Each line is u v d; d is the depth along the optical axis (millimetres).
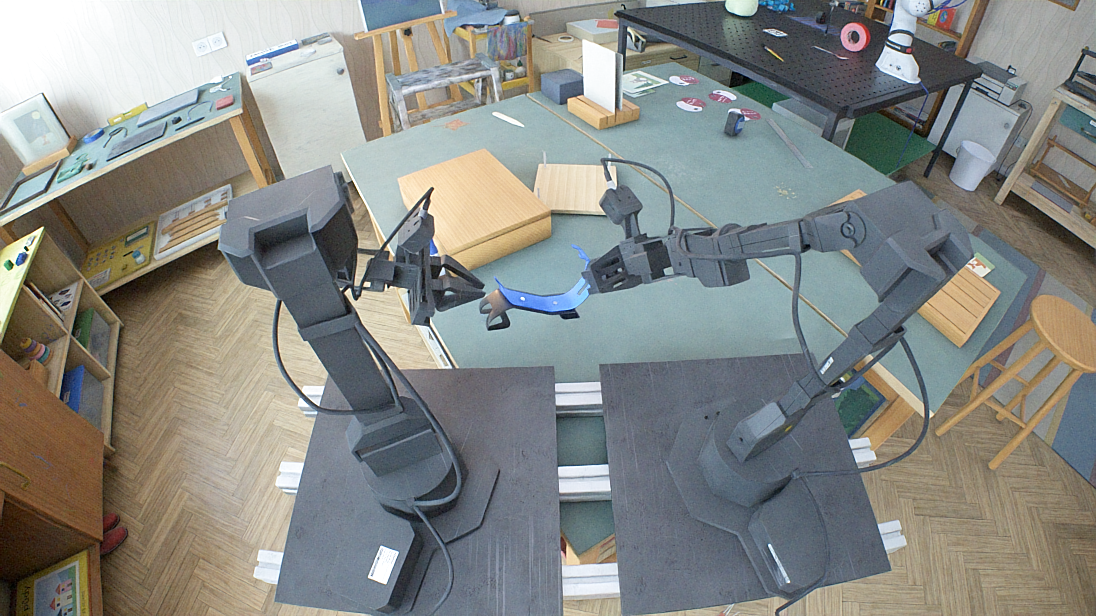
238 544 1260
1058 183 2279
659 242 727
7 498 793
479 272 974
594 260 708
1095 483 1229
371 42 2408
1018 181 2337
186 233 2001
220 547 1247
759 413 498
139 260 1884
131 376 1689
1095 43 1872
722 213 1101
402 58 2574
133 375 1693
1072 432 1388
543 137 1353
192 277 2112
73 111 1671
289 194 324
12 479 823
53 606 895
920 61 1962
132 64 1735
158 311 1954
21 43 1347
